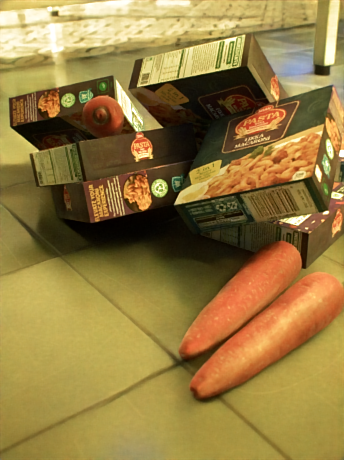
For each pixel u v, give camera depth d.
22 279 0.536
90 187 0.533
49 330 0.466
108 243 0.594
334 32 1.204
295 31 1.770
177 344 0.446
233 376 0.384
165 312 0.484
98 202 0.537
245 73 0.532
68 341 0.453
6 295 0.512
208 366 0.384
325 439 0.360
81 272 0.544
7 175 0.767
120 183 0.545
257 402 0.390
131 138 0.561
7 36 1.814
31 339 0.456
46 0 0.838
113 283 0.526
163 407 0.388
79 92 0.669
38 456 0.354
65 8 2.450
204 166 0.542
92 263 0.558
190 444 0.359
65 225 0.632
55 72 1.328
